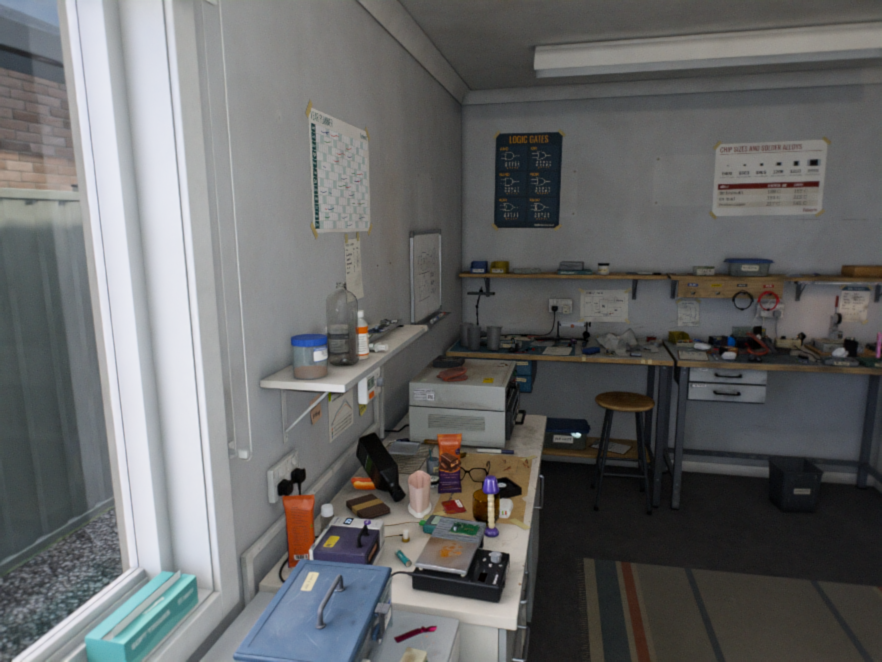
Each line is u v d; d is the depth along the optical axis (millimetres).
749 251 3600
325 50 1765
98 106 1091
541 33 2605
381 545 1548
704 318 3726
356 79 2016
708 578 2740
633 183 3676
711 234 3630
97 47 1070
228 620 1349
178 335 1187
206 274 1198
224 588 1296
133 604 1142
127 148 1124
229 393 1324
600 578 2748
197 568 1281
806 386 3666
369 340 1843
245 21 1340
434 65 2992
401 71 2520
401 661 1143
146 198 1148
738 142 3509
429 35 2619
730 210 3583
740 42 2593
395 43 2427
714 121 3517
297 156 1610
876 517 3287
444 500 1851
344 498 1874
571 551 2980
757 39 2581
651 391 3799
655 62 2784
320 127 1746
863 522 3235
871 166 3382
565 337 3808
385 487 1852
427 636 1248
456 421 2263
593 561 2885
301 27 1609
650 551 2974
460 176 3865
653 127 3595
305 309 1687
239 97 1326
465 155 3870
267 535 1481
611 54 2707
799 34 2547
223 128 1270
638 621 2453
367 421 2234
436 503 1835
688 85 3494
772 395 3718
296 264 1624
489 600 1350
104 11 1059
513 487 1893
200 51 1185
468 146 3856
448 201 3527
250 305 1399
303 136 1641
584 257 3820
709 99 3502
